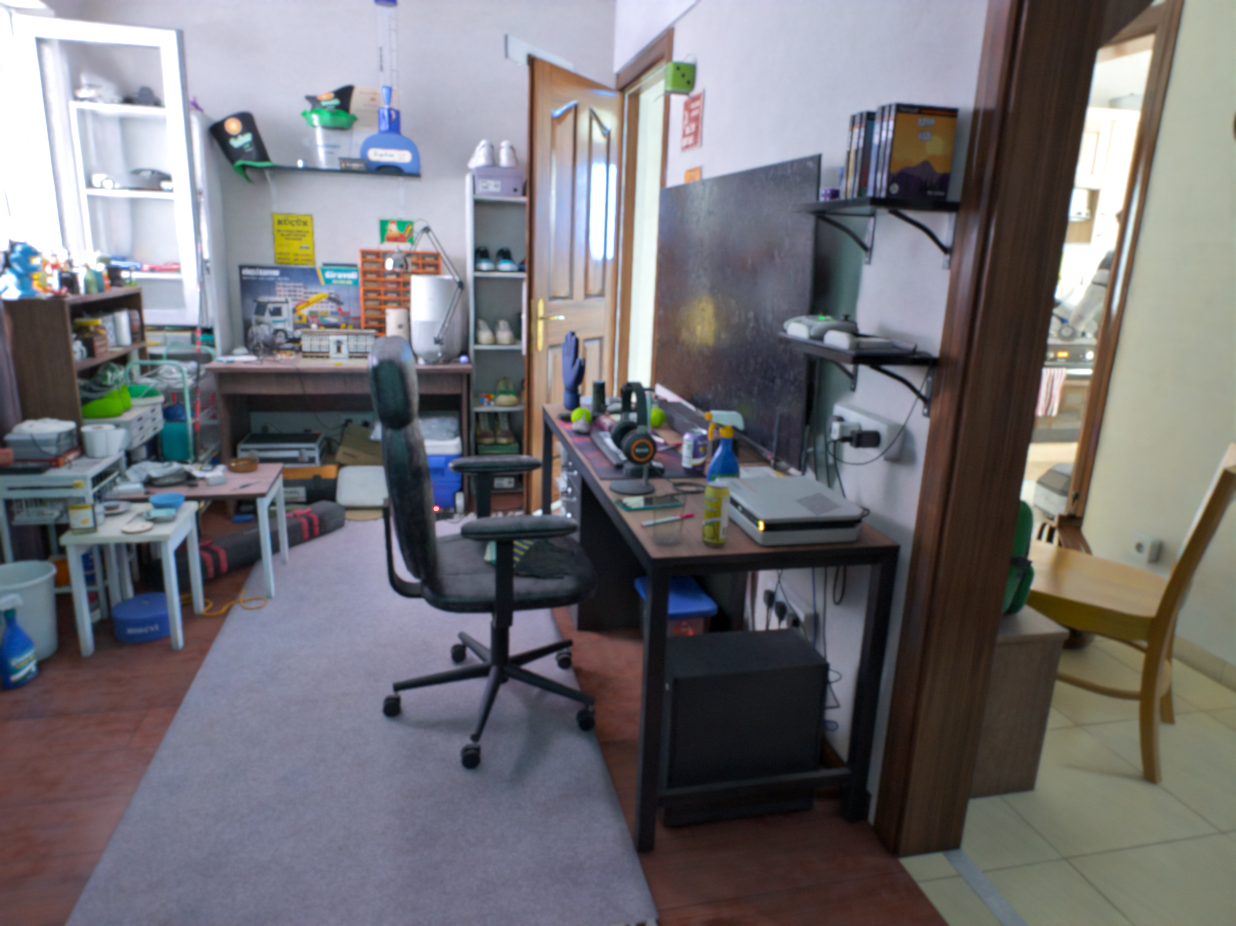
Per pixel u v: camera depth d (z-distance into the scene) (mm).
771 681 1819
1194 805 2026
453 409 4438
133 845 1744
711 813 1875
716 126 2825
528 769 2050
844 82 1964
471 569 2108
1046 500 4224
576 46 4159
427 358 3843
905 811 1773
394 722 2227
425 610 2909
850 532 1713
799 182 1979
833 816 1933
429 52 4010
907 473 1739
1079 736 2304
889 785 1808
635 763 2102
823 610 2126
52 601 2496
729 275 2471
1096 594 2183
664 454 2406
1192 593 2727
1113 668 2705
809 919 1630
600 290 4248
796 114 2219
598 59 4199
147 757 2047
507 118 4171
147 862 1699
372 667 2508
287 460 3856
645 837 1775
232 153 3751
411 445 1878
